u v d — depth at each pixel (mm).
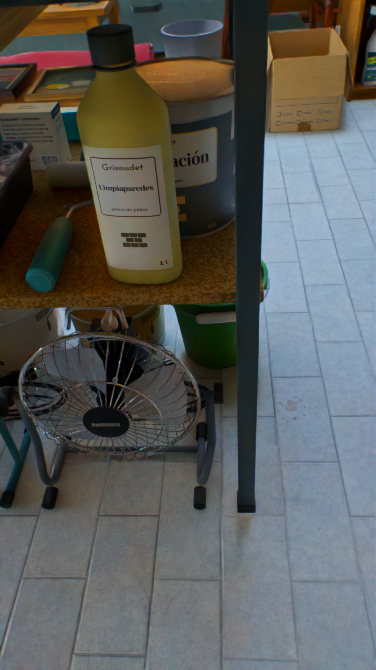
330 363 1074
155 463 927
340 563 778
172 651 709
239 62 399
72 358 732
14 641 733
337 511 838
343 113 2031
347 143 1833
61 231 633
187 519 845
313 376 1051
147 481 902
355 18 1961
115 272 589
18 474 917
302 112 1893
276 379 1052
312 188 1617
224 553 801
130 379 887
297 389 1029
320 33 2026
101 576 789
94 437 860
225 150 590
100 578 787
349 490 863
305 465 903
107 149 487
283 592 754
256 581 768
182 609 747
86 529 845
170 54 2026
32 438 869
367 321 1159
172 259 570
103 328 783
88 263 632
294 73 1793
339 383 1033
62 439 854
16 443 981
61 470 920
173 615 742
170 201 529
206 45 1976
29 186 759
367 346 1102
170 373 762
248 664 692
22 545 834
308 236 1424
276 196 1597
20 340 1064
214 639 716
